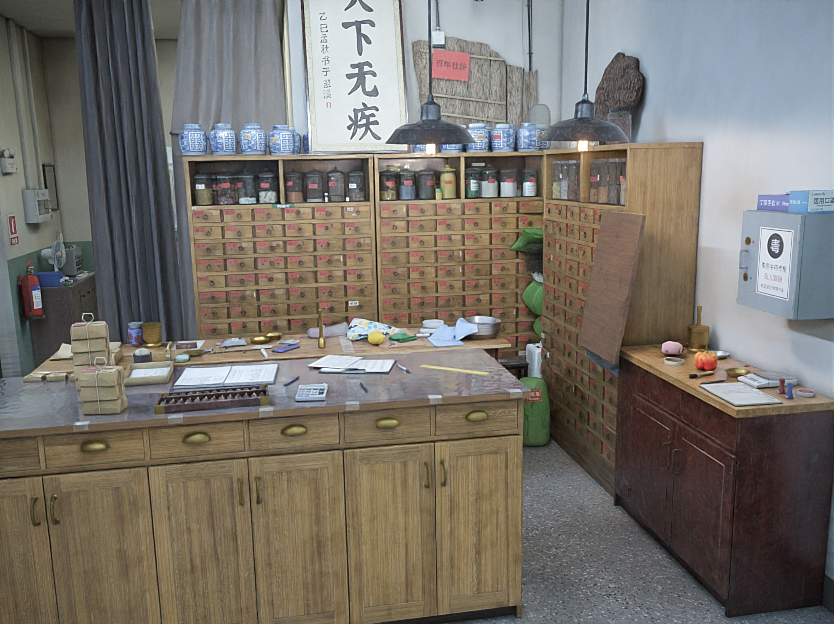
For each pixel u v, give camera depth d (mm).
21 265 6785
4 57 6667
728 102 3561
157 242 5515
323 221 5038
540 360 5185
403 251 5175
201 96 5318
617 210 3884
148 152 5408
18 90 6879
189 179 4834
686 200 3823
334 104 5083
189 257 5372
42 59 7764
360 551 2847
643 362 3583
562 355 4770
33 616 2669
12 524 2596
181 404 2666
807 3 3011
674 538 3383
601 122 3119
